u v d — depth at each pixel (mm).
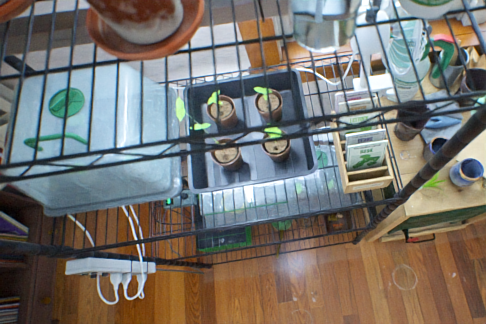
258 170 685
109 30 298
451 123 863
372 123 296
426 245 1572
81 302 1529
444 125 856
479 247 1563
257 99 679
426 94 928
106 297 1533
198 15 284
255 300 1511
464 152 861
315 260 1563
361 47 567
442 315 1468
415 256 1557
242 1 357
